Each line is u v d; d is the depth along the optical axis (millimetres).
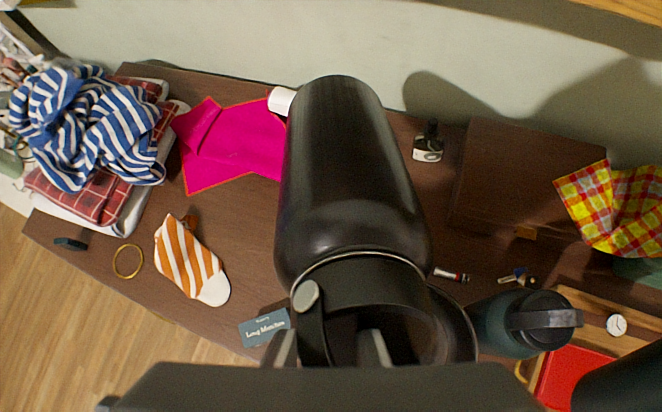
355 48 561
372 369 86
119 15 681
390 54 545
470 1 404
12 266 1639
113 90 578
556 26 383
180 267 566
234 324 536
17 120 555
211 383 79
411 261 168
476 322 367
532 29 403
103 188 598
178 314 554
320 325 136
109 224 585
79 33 808
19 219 1749
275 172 615
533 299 274
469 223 511
